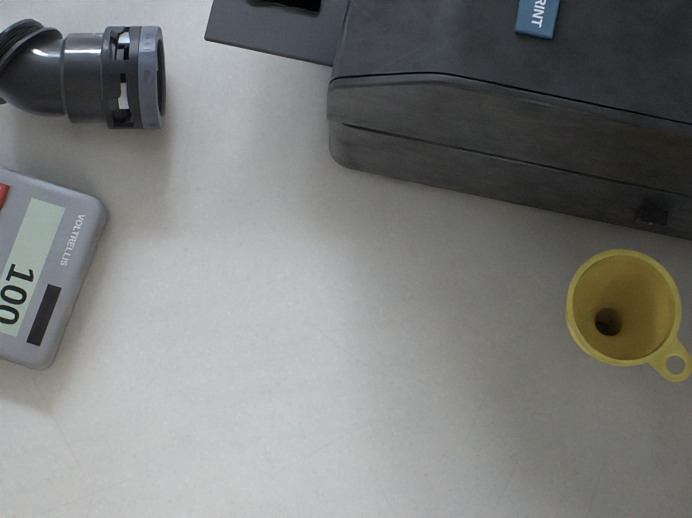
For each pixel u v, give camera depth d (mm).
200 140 840
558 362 816
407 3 693
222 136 841
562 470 803
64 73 791
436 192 836
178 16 857
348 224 831
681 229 805
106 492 794
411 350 816
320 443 803
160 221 829
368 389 810
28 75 795
